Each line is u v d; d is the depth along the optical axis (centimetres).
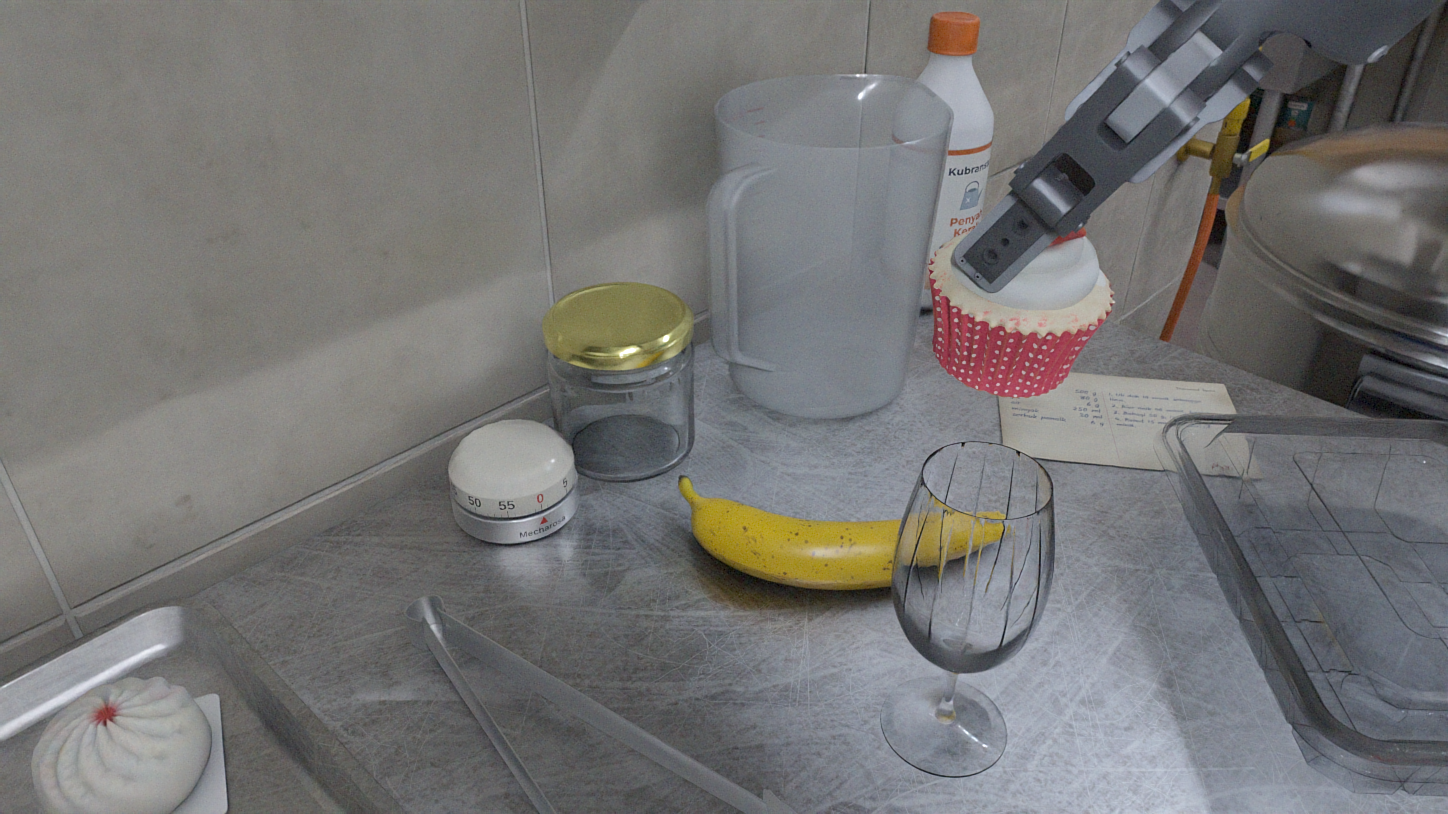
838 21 73.5
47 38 40.3
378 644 49.8
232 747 44.6
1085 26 99.7
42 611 48.9
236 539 55.1
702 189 70.3
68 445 46.9
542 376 66.4
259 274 50.3
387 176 53.1
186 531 52.7
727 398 68.0
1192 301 261.8
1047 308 37.3
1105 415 66.3
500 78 55.7
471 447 56.0
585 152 61.8
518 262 61.4
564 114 59.6
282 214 49.9
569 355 55.9
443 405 61.6
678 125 66.4
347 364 55.8
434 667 48.6
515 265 61.4
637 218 67.0
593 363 55.5
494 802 42.5
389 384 58.2
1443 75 287.7
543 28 56.3
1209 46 29.3
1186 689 47.5
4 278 42.4
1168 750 44.7
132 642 48.4
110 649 47.8
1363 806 42.3
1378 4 27.3
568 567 54.4
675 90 65.0
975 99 70.7
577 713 45.7
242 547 55.5
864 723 45.9
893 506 58.7
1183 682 47.9
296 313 52.5
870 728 45.7
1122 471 61.4
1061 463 62.1
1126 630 50.6
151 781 40.0
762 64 69.7
